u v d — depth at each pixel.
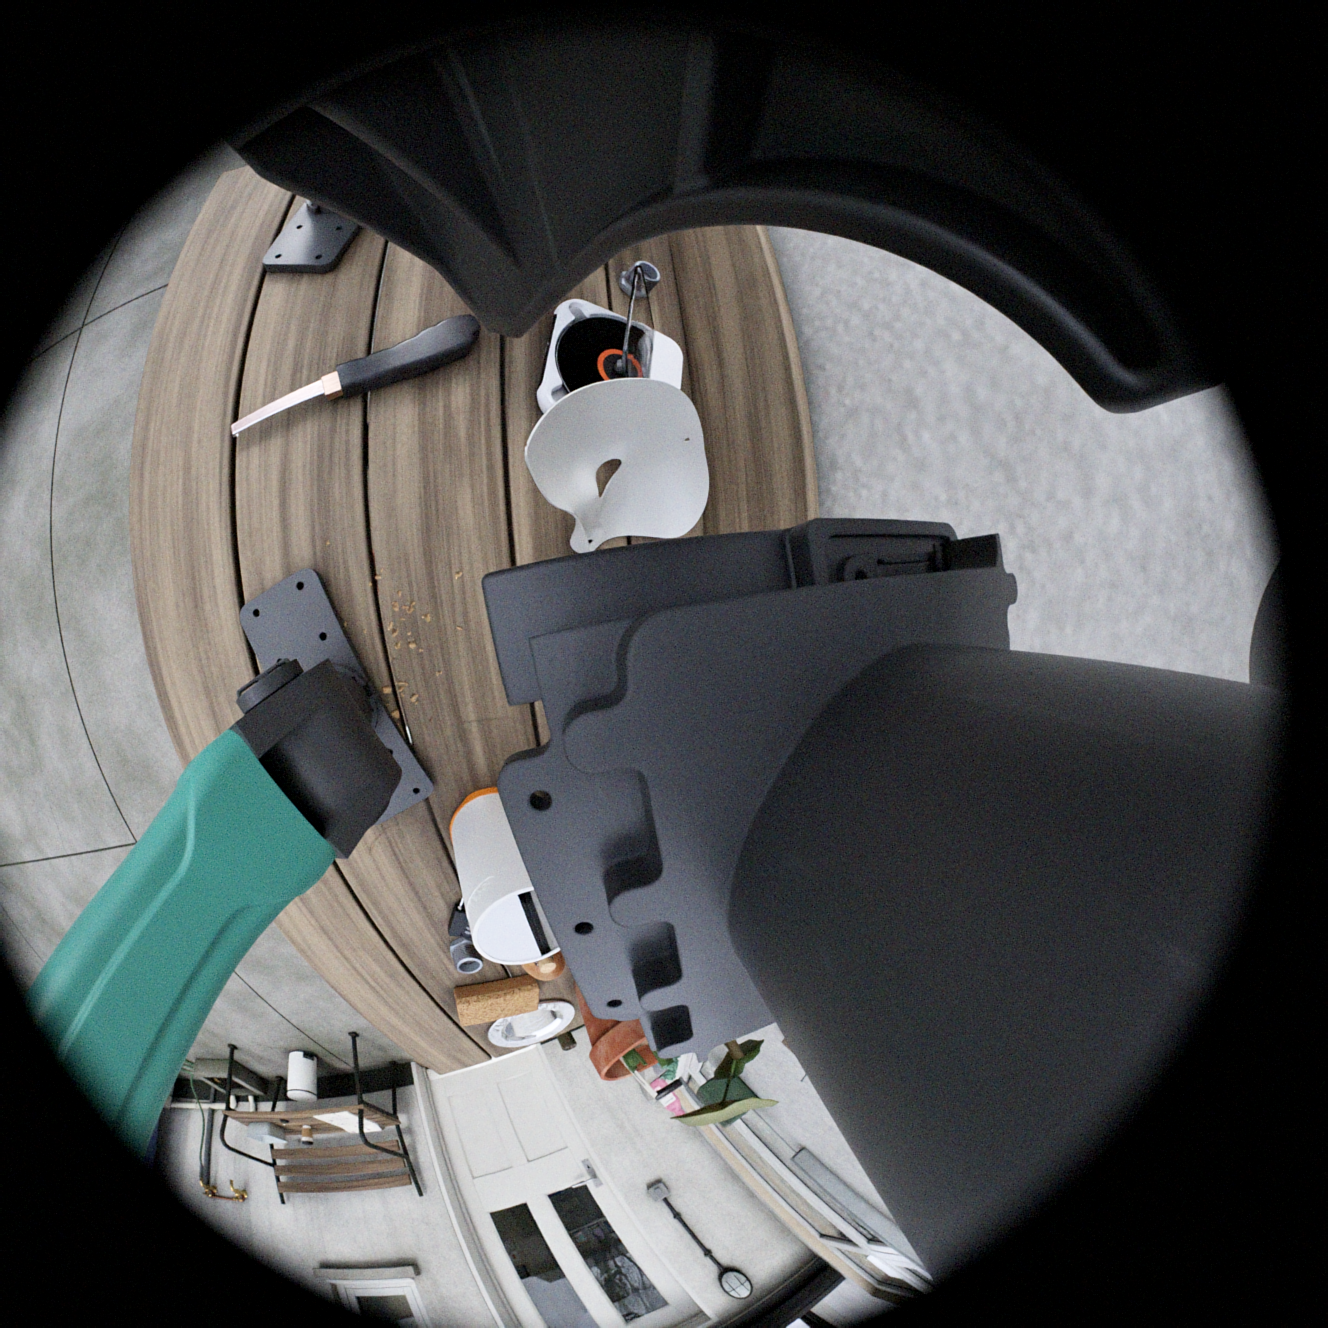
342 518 0.190
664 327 0.263
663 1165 0.756
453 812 0.282
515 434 0.235
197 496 0.121
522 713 0.296
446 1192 0.504
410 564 0.224
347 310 0.132
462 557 0.242
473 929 0.174
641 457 0.252
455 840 0.252
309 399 0.148
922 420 0.152
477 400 0.212
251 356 0.106
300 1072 0.722
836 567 0.052
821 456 0.233
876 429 0.184
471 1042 0.353
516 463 0.243
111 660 0.386
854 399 0.188
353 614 0.211
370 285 0.131
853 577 0.051
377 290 0.141
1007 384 0.090
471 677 0.267
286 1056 0.788
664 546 0.052
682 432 0.232
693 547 0.052
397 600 0.225
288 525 0.169
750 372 0.232
